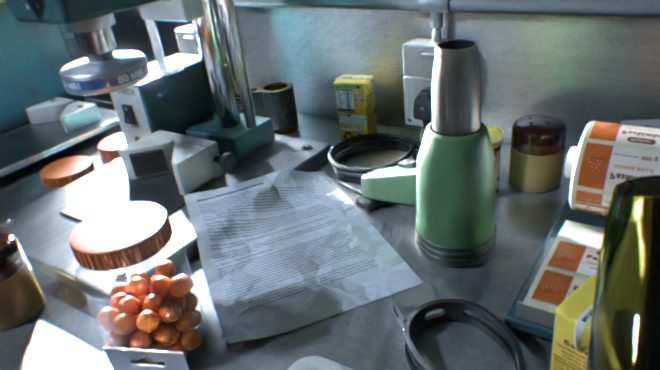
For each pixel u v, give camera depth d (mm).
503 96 807
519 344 454
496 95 812
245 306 569
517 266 582
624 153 516
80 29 624
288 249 651
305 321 540
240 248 662
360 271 601
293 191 763
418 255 617
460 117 519
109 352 412
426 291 562
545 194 703
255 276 612
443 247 575
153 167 796
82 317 581
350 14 886
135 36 1217
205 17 771
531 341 489
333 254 633
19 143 971
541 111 786
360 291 571
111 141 968
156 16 735
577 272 502
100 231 458
